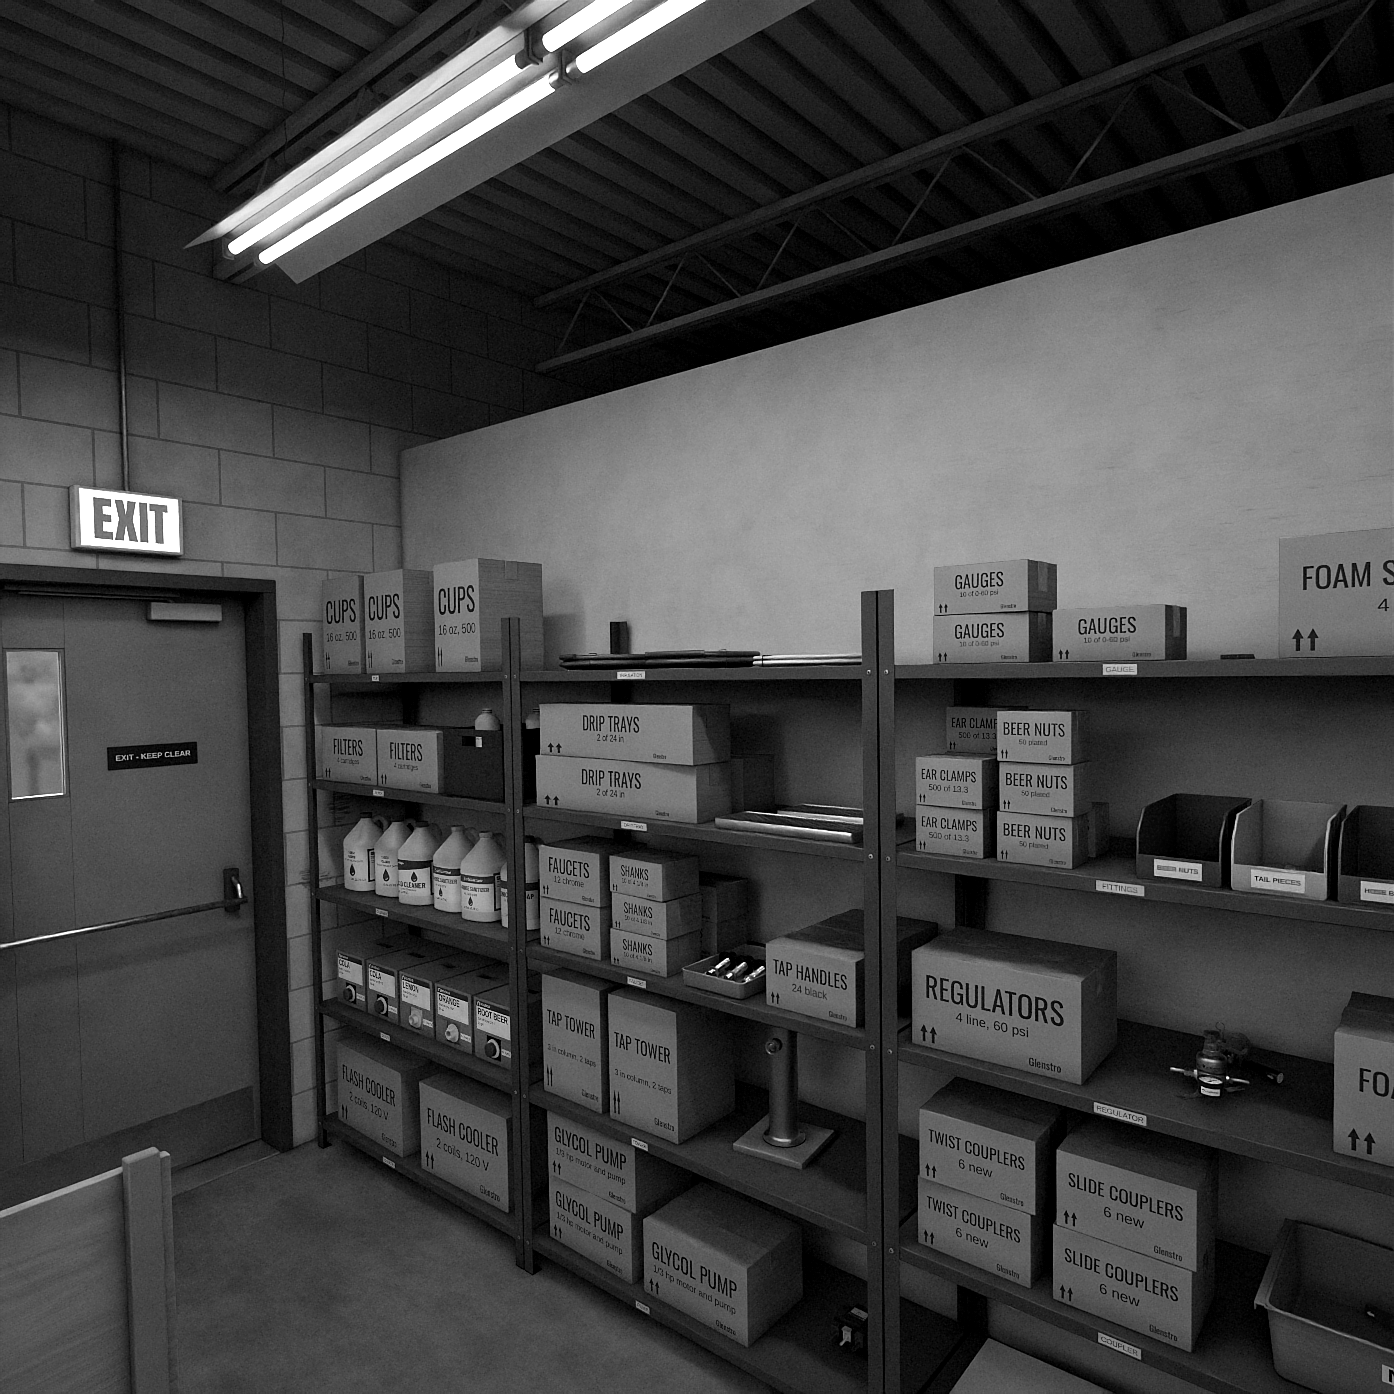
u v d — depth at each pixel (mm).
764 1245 2486
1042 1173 1935
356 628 3449
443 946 3700
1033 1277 1925
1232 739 2043
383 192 2169
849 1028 2159
